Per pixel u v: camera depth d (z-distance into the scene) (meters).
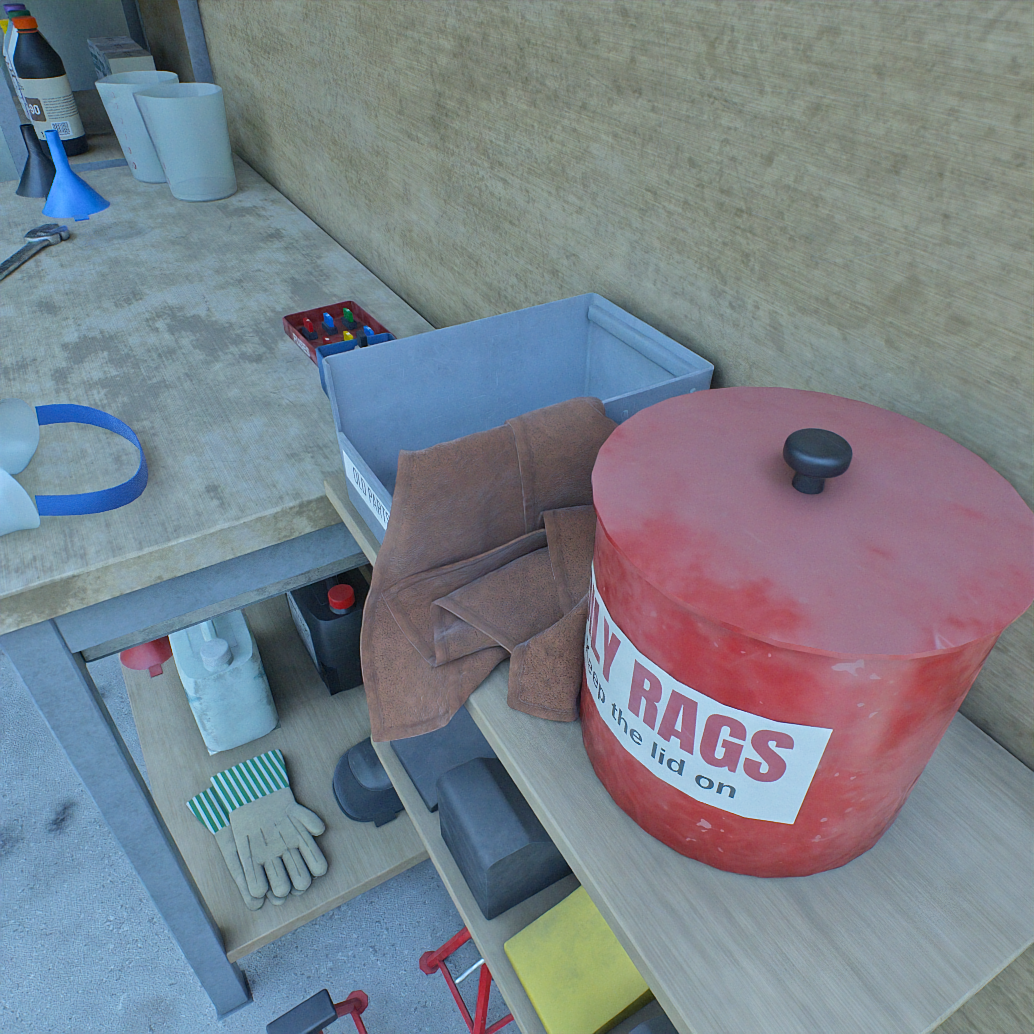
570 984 0.656
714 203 0.519
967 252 0.385
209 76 1.592
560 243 0.692
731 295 0.532
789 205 0.468
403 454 0.458
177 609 0.744
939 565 0.314
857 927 0.374
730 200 0.506
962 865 0.398
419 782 0.813
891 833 0.412
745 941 0.369
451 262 0.898
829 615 0.293
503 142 0.721
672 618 0.316
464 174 0.805
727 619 0.293
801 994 0.352
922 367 0.425
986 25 0.346
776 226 0.481
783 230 0.477
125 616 0.719
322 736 1.393
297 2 1.061
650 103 0.541
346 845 1.235
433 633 0.513
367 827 1.259
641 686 0.353
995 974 0.363
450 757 0.823
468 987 1.224
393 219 1.007
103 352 0.935
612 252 0.631
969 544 0.324
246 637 1.335
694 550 0.321
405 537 0.479
